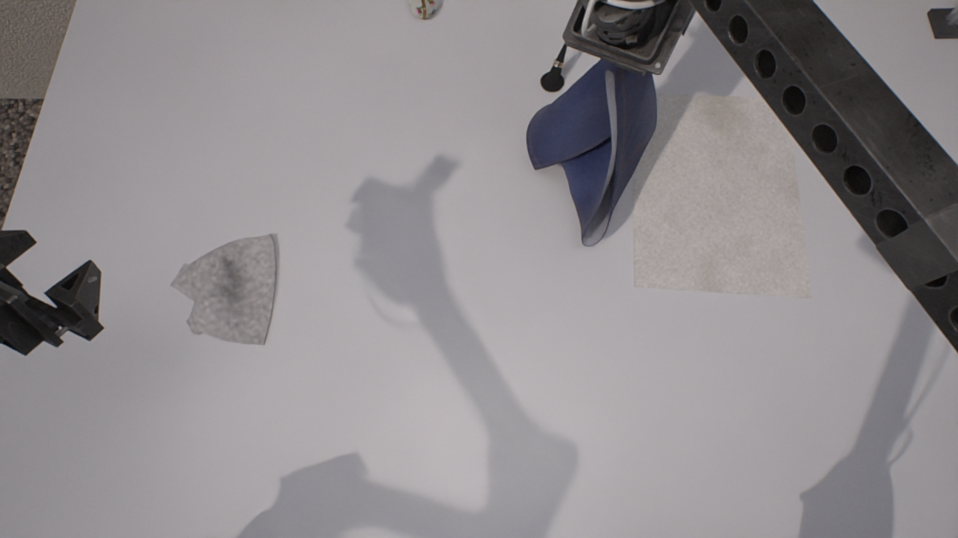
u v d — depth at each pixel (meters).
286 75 0.955
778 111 0.290
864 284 0.784
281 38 0.983
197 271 0.824
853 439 0.717
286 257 0.842
